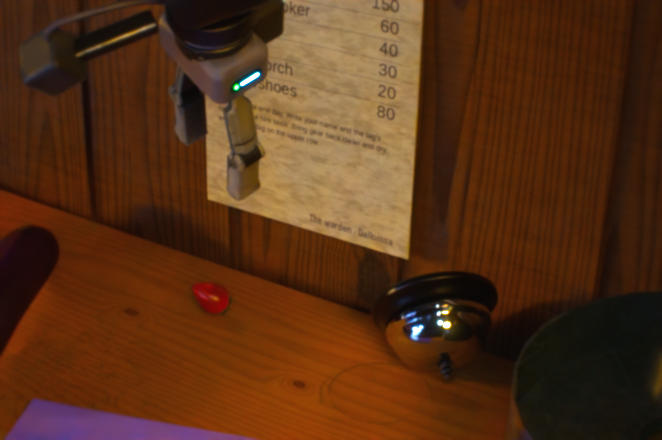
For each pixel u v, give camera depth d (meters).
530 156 0.723
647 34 0.654
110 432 0.678
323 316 0.821
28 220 0.941
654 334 0.677
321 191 0.811
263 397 0.733
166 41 0.574
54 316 0.811
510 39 0.698
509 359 0.794
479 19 0.709
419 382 0.751
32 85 0.522
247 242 0.887
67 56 0.520
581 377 0.652
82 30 0.888
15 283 0.770
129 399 0.726
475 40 0.716
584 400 0.632
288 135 0.807
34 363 0.758
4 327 0.742
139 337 0.791
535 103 0.706
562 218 0.728
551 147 0.713
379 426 0.709
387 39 0.734
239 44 0.551
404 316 0.727
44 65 0.514
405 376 0.757
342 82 0.765
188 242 0.913
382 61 0.742
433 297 0.736
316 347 0.786
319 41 0.762
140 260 0.886
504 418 0.717
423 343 0.722
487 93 0.722
